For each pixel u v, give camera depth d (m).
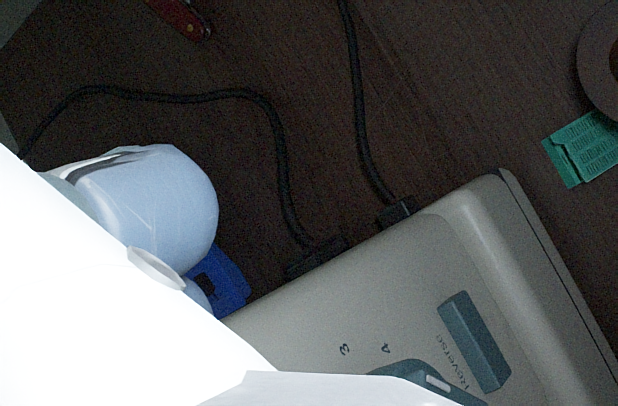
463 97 0.431
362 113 0.429
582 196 0.408
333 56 0.465
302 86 0.480
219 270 0.502
